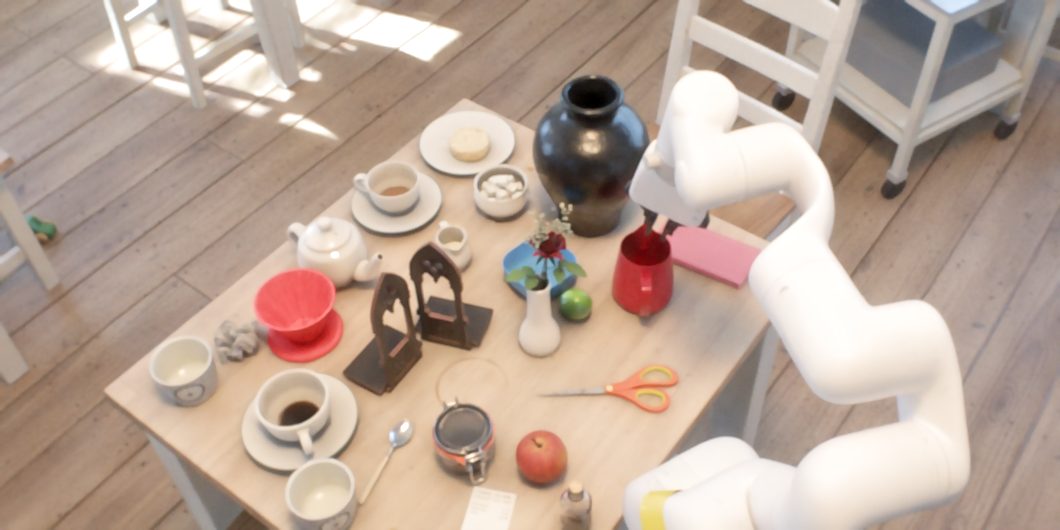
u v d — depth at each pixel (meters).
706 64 3.107
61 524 2.099
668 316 1.483
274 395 1.350
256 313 1.397
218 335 1.435
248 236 2.651
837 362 0.890
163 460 1.542
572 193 1.468
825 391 0.905
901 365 0.898
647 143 1.481
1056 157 2.800
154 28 3.289
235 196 2.753
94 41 3.250
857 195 2.712
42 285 2.534
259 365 1.436
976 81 2.680
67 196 2.766
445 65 3.141
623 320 1.479
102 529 2.091
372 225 1.594
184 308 2.490
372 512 1.279
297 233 1.512
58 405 2.302
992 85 2.668
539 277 1.372
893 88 2.624
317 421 1.302
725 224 1.606
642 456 1.326
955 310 2.443
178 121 2.970
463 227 1.612
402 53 3.173
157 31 3.277
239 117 2.977
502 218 1.618
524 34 3.228
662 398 1.386
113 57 3.189
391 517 1.274
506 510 1.277
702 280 1.528
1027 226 2.625
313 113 2.985
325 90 3.054
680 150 1.071
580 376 1.413
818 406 2.266
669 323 1.474
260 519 1.294
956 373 0.920
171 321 2.463
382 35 3.237
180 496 2.142
